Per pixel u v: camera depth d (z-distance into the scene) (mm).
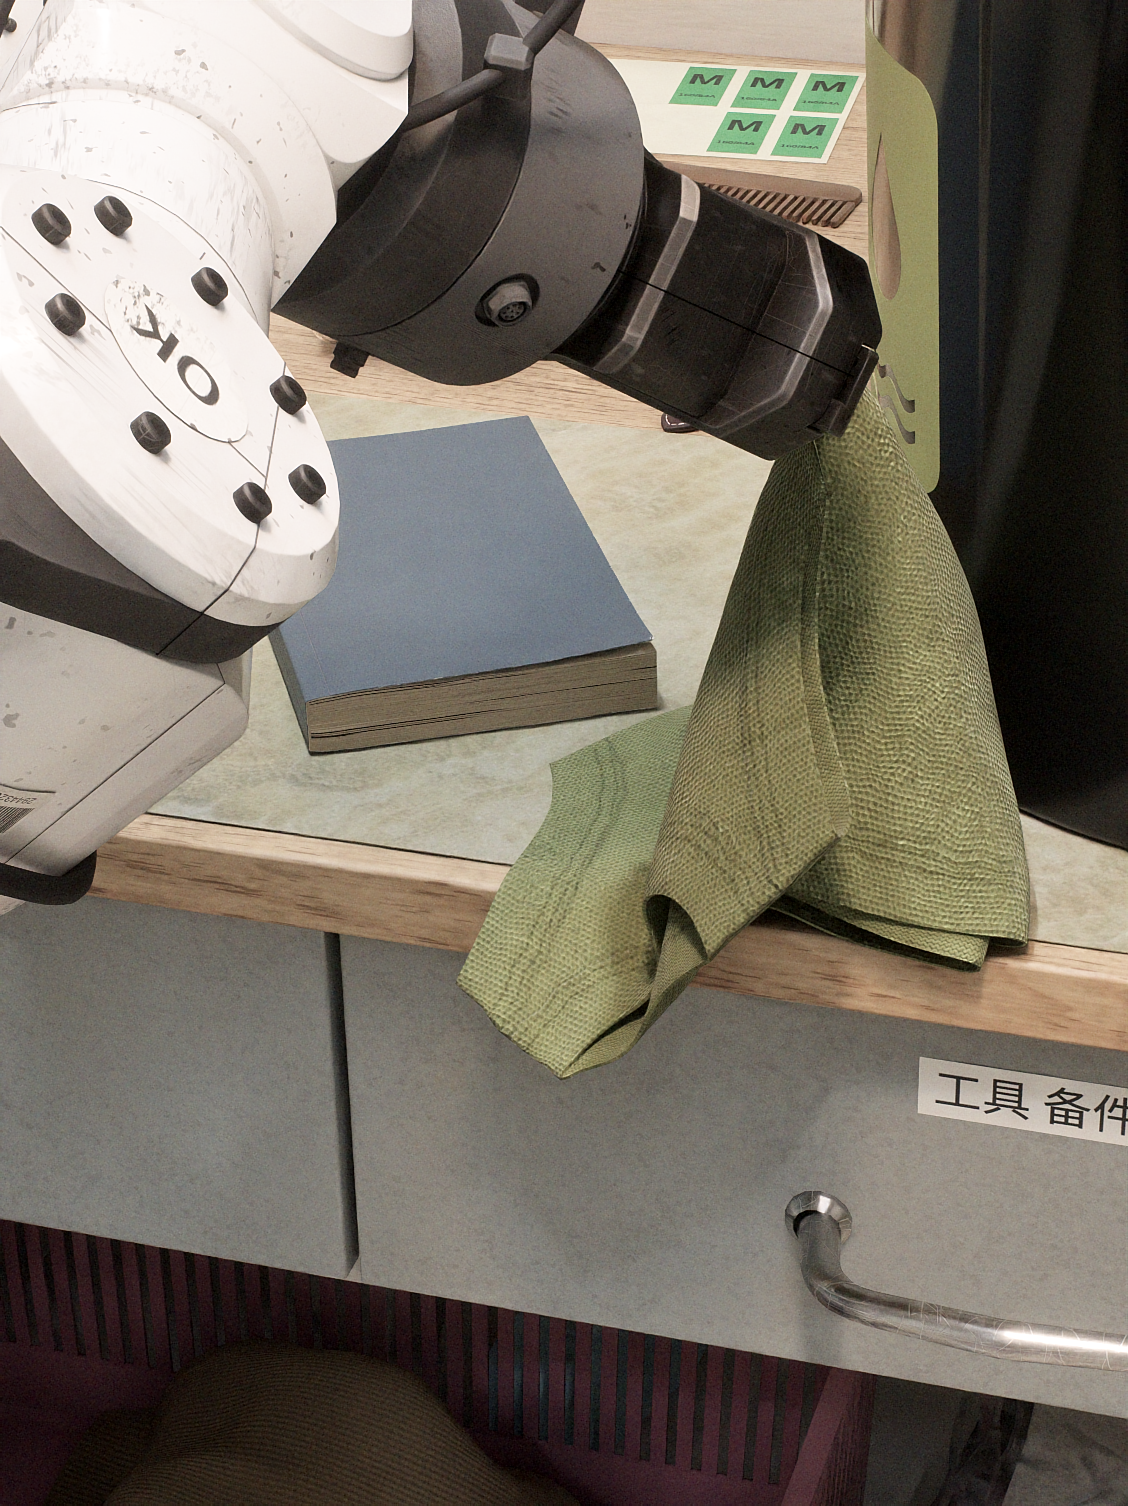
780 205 1470
